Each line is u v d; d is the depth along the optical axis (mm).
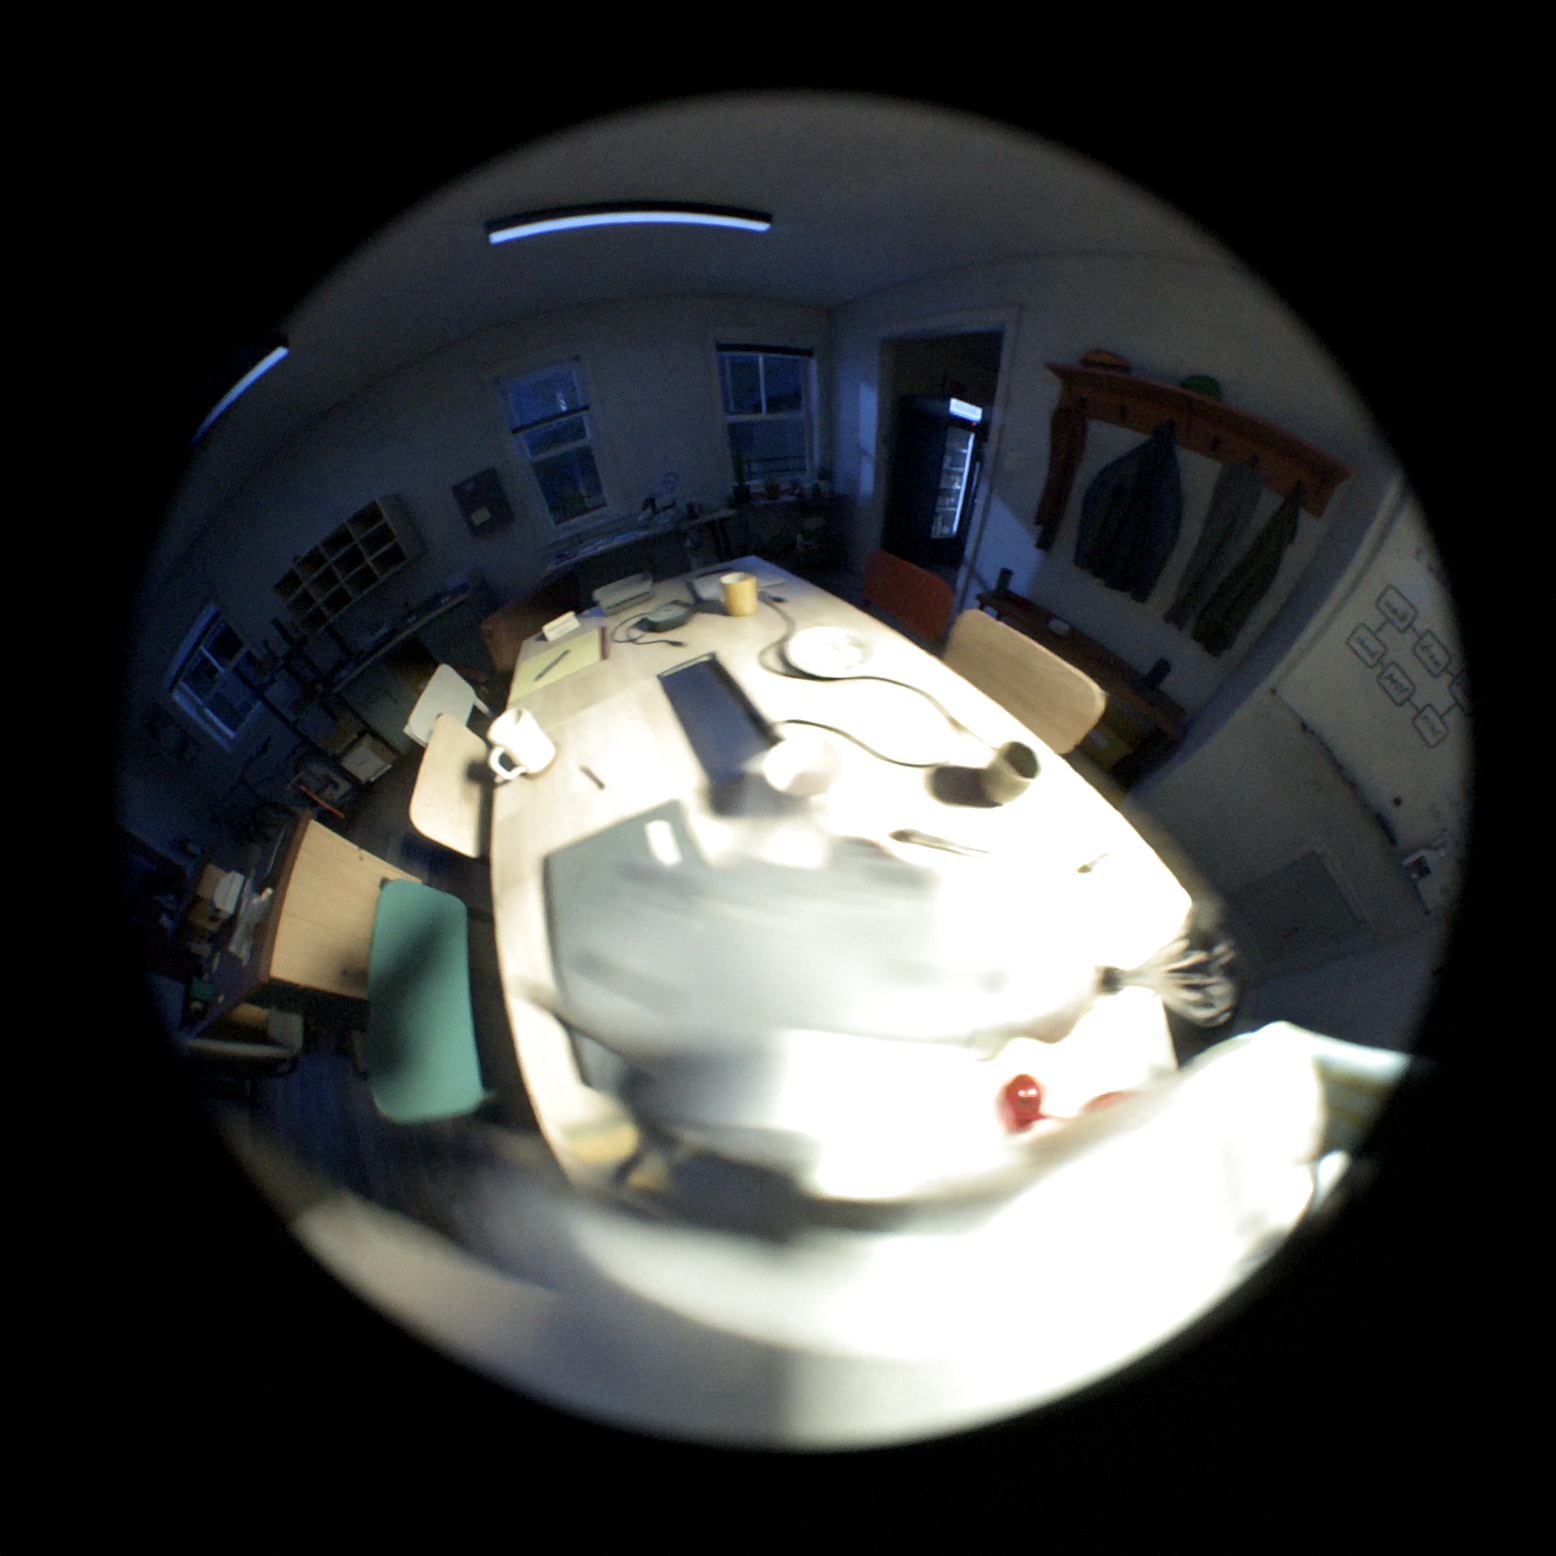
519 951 316
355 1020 420
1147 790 973
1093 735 1304
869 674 615
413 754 1624
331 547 571
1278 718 382
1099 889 329
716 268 565
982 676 733
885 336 1047
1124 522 816
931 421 1830
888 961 53
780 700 577
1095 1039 218
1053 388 689
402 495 798
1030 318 476
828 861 91
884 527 3034
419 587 1239
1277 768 412
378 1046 152
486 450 977
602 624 850
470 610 1342
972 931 57
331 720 1150
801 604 818
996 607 1466
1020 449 1053
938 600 824
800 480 2138
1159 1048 267
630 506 1807
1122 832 372
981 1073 227
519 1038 247
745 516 2025
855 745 506
